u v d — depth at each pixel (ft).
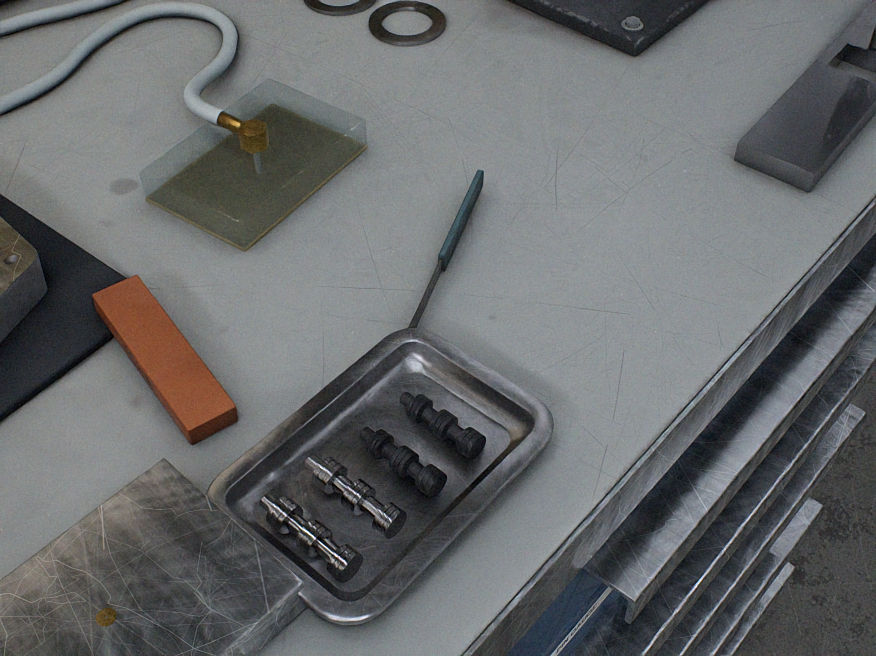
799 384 2.100
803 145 2.081
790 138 2.095
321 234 1.982
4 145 2.159
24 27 2.428
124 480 1.620
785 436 2.481
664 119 2.212
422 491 1.571
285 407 1.713
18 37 2.418
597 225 1.997
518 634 1.565
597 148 2.149
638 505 1.915
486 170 2.104
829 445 2.951
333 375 1.757
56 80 2.276
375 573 1.500
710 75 2.316
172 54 2.372
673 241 1.968
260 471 1.588
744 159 2.104
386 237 1.977
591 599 2.044
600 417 1.698
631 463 1.641
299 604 1.455
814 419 2.514
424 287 1.891
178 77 2.314
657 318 1.840
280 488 1.594
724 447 1.999
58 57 2.365
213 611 1.404
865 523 4.937
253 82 2.301
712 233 1.982
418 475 1.567
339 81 2.303
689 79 2.306
